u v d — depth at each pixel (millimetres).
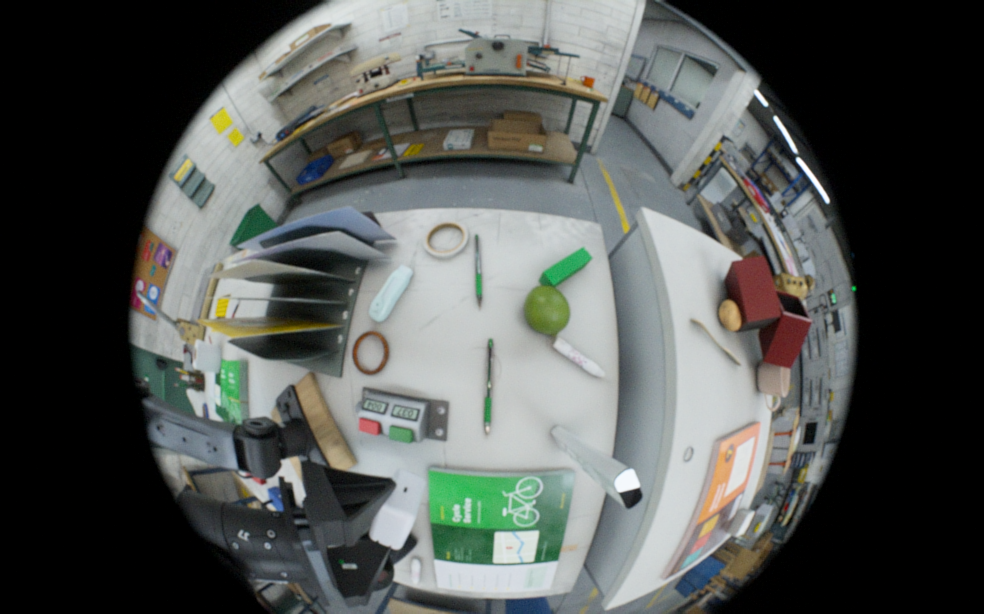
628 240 322
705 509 117
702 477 148
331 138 1301
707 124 656
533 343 304
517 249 346
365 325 310
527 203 1382
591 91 666
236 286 342
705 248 251
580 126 1354
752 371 186
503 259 341
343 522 59
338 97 822
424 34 426
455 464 257
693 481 149
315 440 236
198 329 248
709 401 180
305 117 665
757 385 178
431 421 270
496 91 1103
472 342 304
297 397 254
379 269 337
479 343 304
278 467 139
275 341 262
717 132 617
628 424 282
